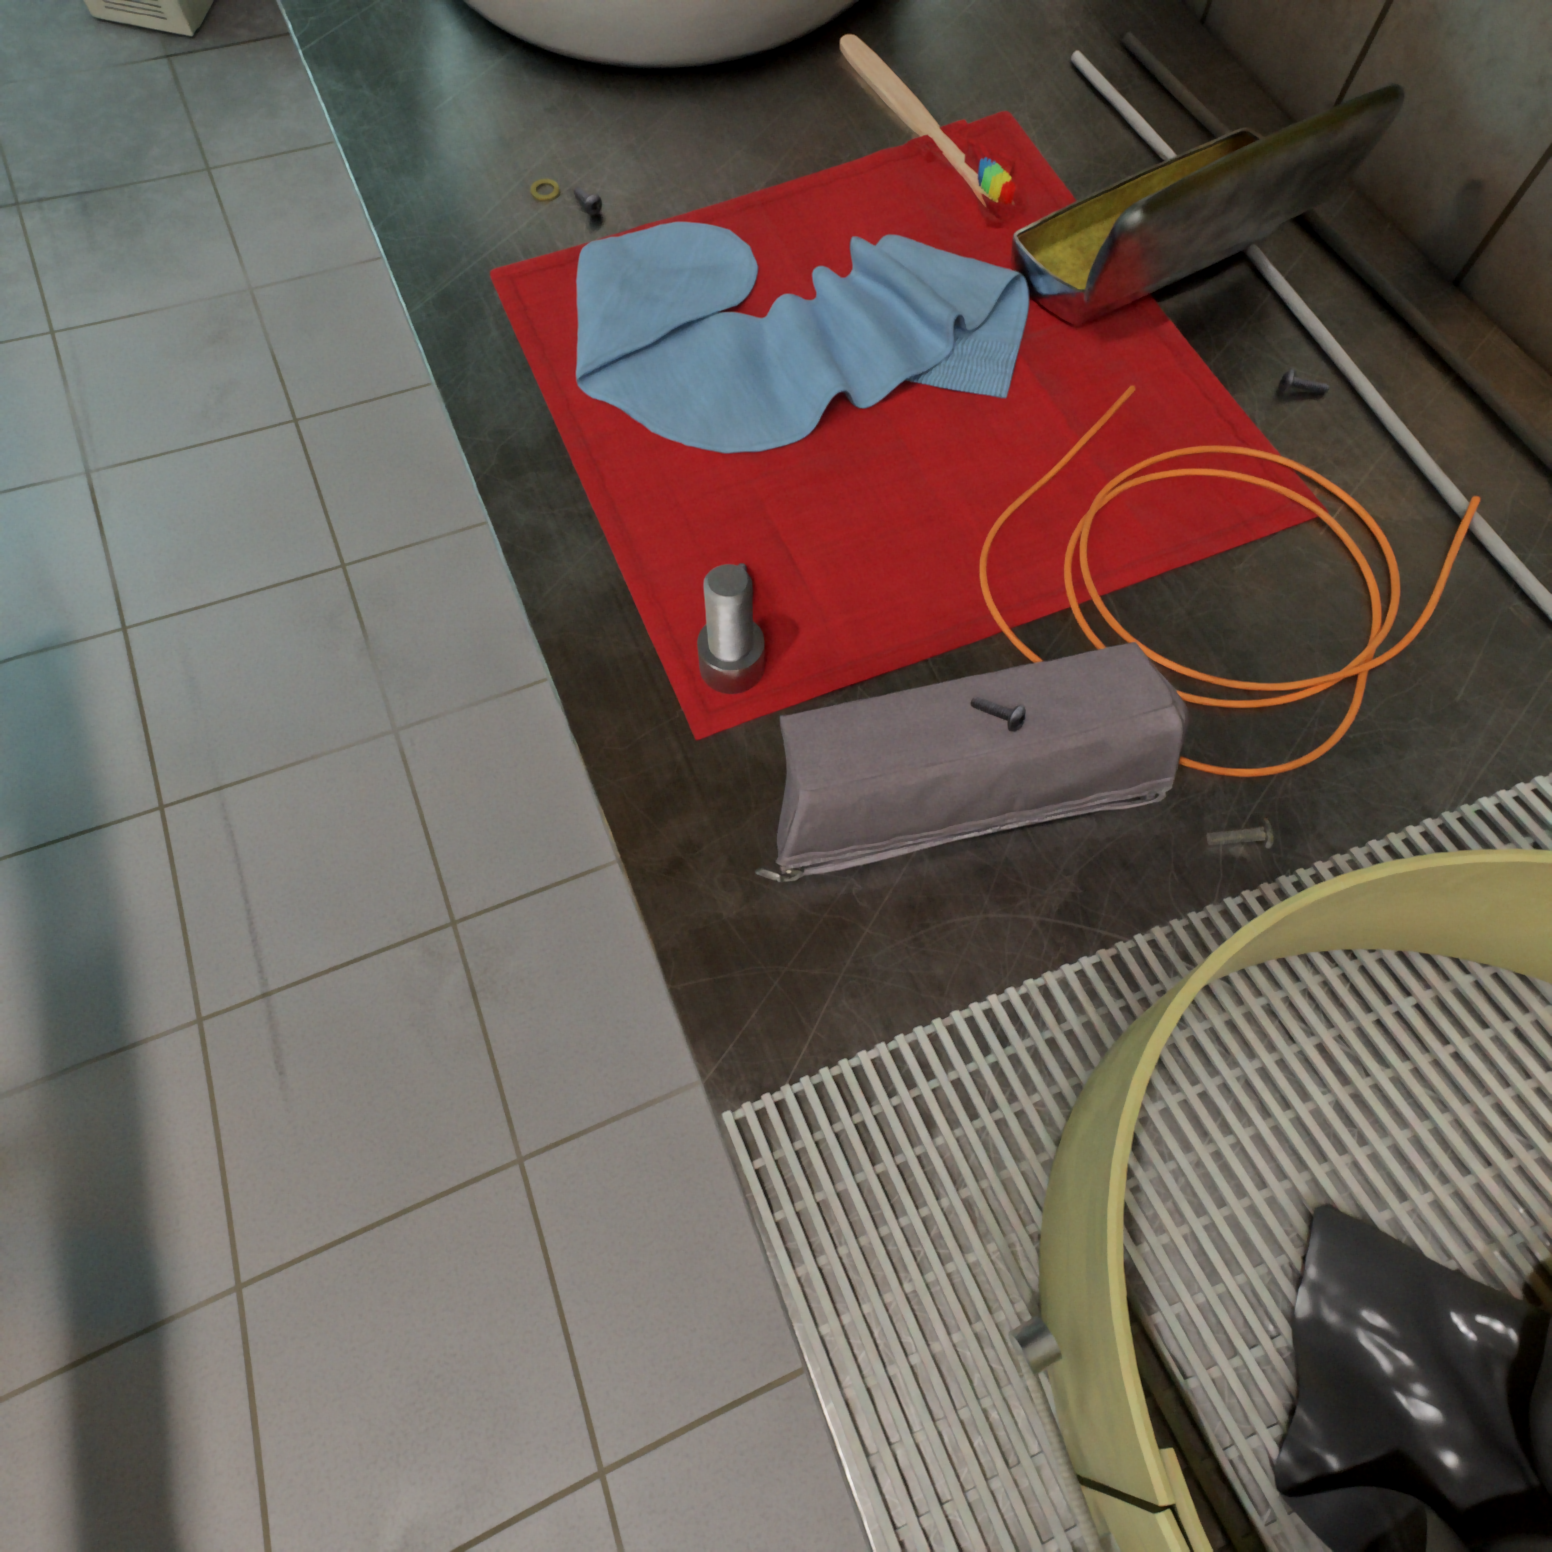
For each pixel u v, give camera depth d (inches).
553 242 25.49
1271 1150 16.30
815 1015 17.36
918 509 21.82
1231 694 19.82
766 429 22.61
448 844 57.53
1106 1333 12.44
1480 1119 16.61
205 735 60.77
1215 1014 17.13
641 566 21.35
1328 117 21.21
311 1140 51.13
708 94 27.61
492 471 22.55
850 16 28.72
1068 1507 14.61
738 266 24.84
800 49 28.24
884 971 17.65
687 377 23.33
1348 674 19.66
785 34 27.63
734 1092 16.86
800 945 17.87
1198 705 19.74
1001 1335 15.41
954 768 16.90
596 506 22.03
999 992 17.47
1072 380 23.21
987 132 26.66
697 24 26.68
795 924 18.04
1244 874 18.30
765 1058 17.08
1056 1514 14.58
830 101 27.39
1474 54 22.69
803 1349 15.37
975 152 25.70
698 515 21.88
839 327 23.51
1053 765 17.29
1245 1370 15.24
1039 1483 14.58
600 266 24.24
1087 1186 13.74
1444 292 23.91
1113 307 23.64
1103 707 17.31
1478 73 22.71
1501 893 15.36
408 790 59.00
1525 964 17.07
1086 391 23.06
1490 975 17.53
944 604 20.79
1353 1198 16.14
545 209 25.96
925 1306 15.42
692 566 21.32
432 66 28.16
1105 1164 13.13
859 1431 14.96
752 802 19.06
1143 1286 15.65
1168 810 18.83
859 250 23.96
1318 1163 16.34
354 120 27.32
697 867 18.53
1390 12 23.95
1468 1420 14.55
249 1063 52.76
